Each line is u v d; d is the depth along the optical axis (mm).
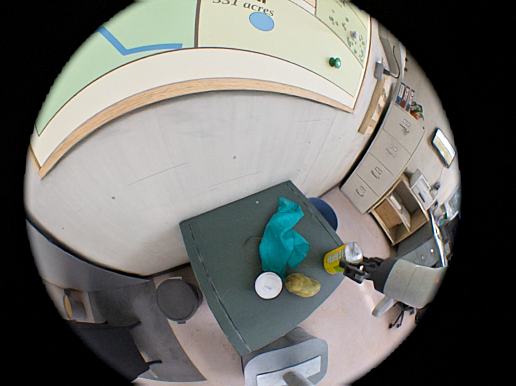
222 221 388
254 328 196
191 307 452
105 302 378
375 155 833
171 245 465
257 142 302
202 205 378
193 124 197
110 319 291
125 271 439
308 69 172
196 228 366
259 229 378
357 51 117
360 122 504
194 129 205
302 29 87
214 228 371
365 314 428
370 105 397
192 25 58
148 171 211
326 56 145
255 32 92
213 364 304
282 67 159
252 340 173
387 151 684
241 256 323
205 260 307
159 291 472
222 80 143
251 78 162
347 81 222
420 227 424
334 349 290
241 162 327
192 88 134
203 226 372
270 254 320
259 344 164
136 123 139
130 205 234
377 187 905
